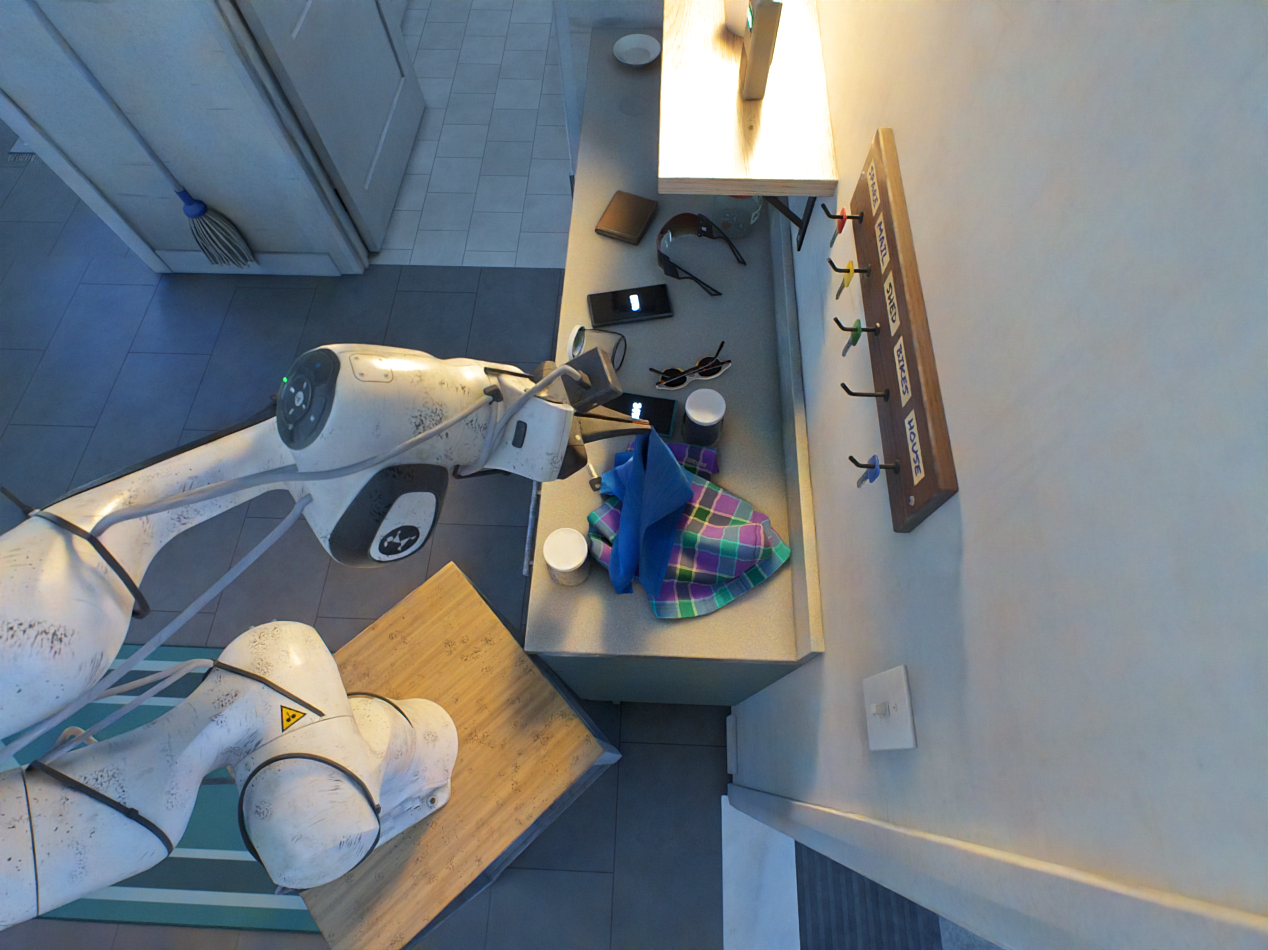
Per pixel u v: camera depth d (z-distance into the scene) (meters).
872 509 0.674
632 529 0.843
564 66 1.632
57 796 0.473
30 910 0.458
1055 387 0.373
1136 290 0.312
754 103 0.903
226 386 2.180
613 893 1.560
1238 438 0.255
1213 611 0.264
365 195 2.272
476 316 2.289
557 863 1.588
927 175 0.561
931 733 0.519
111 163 1.964
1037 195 0.396
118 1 1.531
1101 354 0.335
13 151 2.667
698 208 1.275
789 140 0.871
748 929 1.521
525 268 2.378
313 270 2.348
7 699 0.361
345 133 2.137
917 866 0.506
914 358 0.538
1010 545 0.414
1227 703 0.256
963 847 0.436
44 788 0.473
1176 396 0.286
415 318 2.289
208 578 1.902
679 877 1.572
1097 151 0.343
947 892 0.457
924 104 0.573
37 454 2.082
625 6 1.496
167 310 2.319
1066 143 0.369
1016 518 0.408
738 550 0.924
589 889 1.564
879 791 0.629
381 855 0.881
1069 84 0.368
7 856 0.443
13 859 0.444
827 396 0.864
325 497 0.454
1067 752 0.352
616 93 1.421
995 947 1.509
